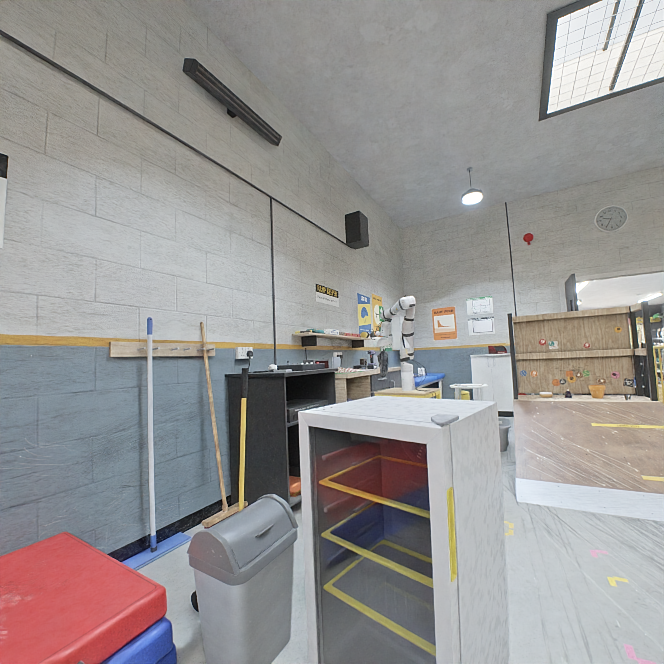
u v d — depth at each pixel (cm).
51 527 132.4
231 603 90.7
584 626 107.2
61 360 140.9
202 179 216.6
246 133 257.9
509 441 350.3
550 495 205.5
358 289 428.8
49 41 141.5
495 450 96.9
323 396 253.7
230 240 235.6
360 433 83.6
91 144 156.6
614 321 326.5
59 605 89.5
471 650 73.1
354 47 250.2
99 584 99.0
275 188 286.8
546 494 207.1
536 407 308.7
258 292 258.3
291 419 204.0
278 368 233.3
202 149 218.0
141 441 169.4
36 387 132.2
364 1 215.5
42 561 111.1
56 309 140.5
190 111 210.8
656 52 278.2
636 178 438.6
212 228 221.6
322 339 339.5
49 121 141.1
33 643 75.9
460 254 562.3
